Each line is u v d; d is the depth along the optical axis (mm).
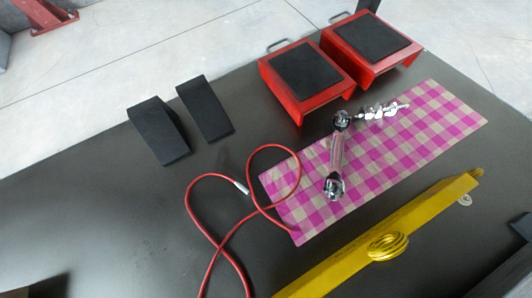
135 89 905
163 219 413
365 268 343
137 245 395
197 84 453
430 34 890
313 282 293
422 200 339
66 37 1155
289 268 353
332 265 301
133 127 531
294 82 442
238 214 404
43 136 829
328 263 320
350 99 507
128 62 998
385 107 451
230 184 434
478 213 365
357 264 297
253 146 472
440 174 403
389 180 406
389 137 449
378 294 326
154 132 445
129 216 423
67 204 448
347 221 379
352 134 461
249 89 554
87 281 374
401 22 944
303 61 469
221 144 482
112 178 468
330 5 1058
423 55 552
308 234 375
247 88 557
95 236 410
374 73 441
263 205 407
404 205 383
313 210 393
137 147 501
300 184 419
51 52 1100
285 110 510
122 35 1111
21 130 856
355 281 336
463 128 442
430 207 323
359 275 339
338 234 371
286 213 395
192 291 351
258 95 541
